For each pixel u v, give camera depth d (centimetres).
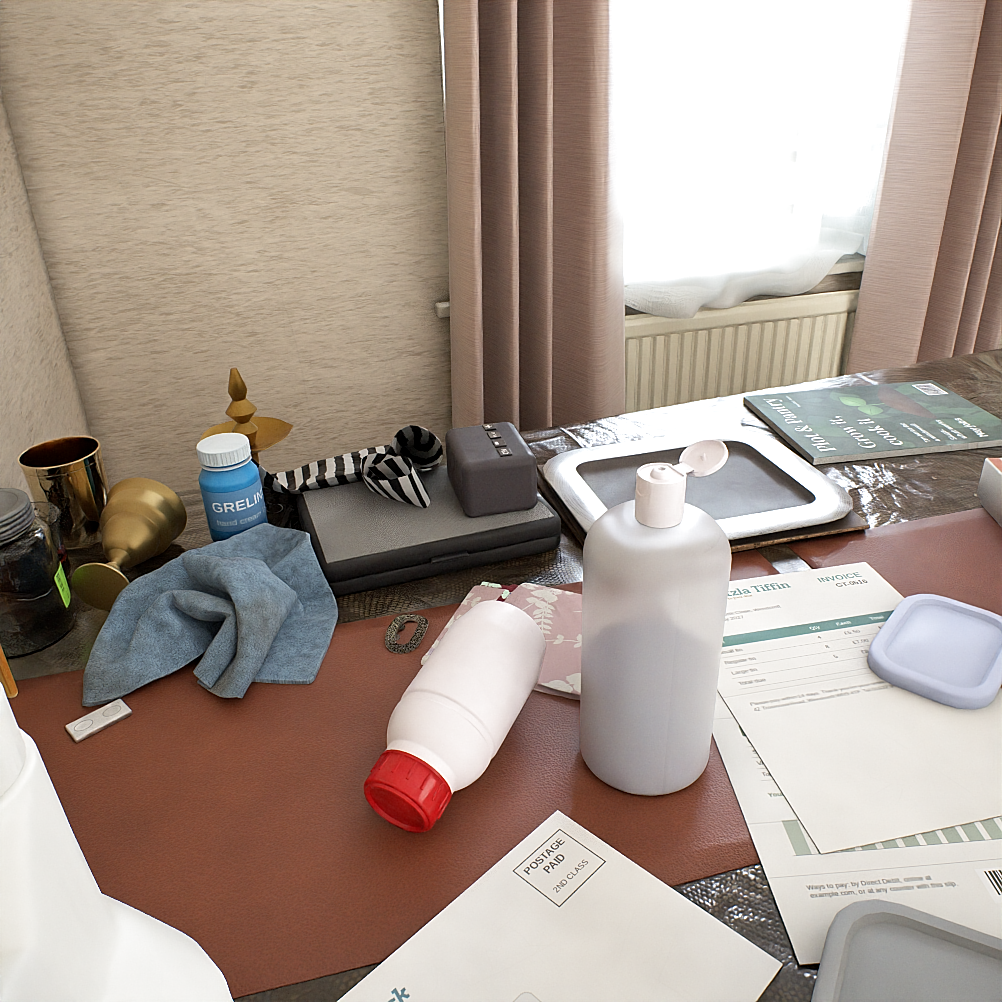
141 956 26.0
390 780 52.6
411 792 52.3
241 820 56.6
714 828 54.6
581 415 176.1
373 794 54.6
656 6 663.7
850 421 109.1
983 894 49.1
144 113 145.1
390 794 53.4
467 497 83.3
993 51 164.8
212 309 162.6
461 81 140.8
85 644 74.7
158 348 163.0
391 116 156.3
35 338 136.3
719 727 62.5
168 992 25.6
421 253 168.9
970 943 44.1
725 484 94.8
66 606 75.6
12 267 129.1
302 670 69.7
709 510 89.7
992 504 87.0
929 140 170.5
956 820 53.9
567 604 76.5
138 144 147.0
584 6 141.1
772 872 51.3
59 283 153.1
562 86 151.4
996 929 47.1
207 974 27.6
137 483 85.4
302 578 77.4
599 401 172.2
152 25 139.8
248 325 165.8
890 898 49.3
